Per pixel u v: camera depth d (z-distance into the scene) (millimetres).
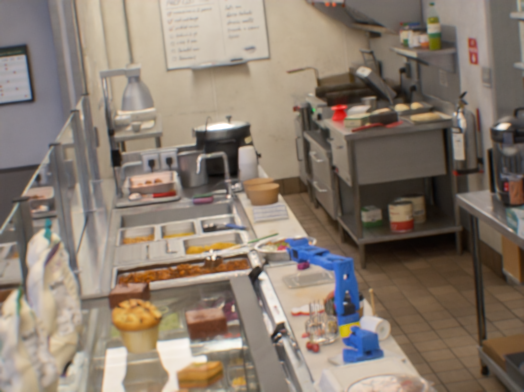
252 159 5883
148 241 4679
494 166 4886
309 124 9354
